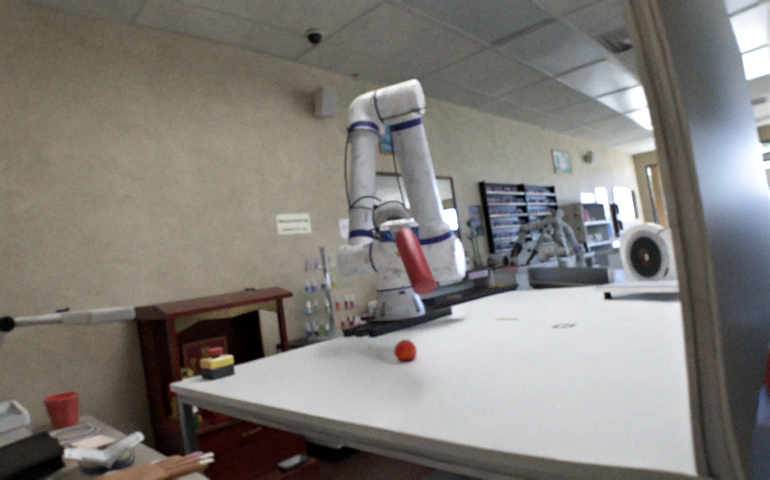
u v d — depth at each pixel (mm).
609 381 790
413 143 1640
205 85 2979
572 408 693
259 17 2869
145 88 2693
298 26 3048
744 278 635
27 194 2176
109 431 1266
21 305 2095
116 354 2393
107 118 2515
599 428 599
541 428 637
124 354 2422
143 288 2544
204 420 2373
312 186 3493
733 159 764
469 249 4892
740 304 560
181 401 1293
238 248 2989
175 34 2868
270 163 3254
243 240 3022
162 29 2793
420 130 1645
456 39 3549
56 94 2322
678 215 435
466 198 4987
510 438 620
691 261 434
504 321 1619
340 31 3187
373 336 1653
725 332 437
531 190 6032
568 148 7289
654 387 710
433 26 3300
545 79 4679
